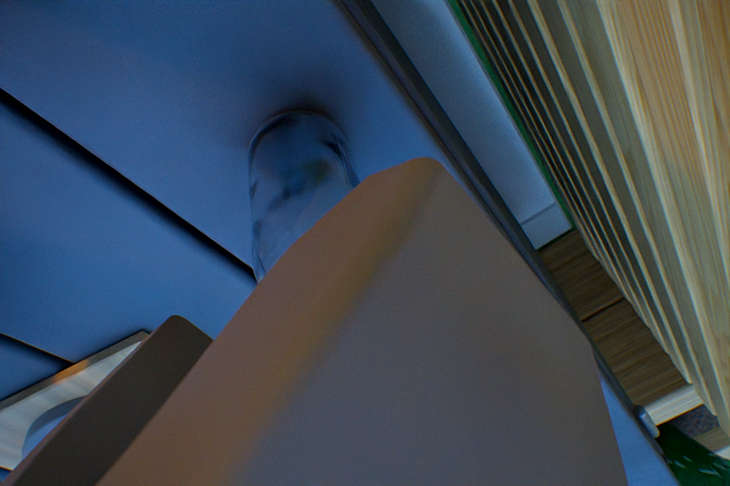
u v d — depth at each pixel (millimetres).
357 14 216
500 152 934
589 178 555
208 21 165
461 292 73
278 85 185
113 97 175
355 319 55
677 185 292
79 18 156
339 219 83
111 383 109
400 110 202
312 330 52
